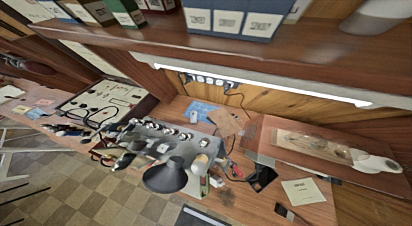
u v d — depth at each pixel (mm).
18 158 1077
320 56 80
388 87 75
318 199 323
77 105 439
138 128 281
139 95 467
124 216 816
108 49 217
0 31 493
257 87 332
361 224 598
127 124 288
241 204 323
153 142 202
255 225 297
